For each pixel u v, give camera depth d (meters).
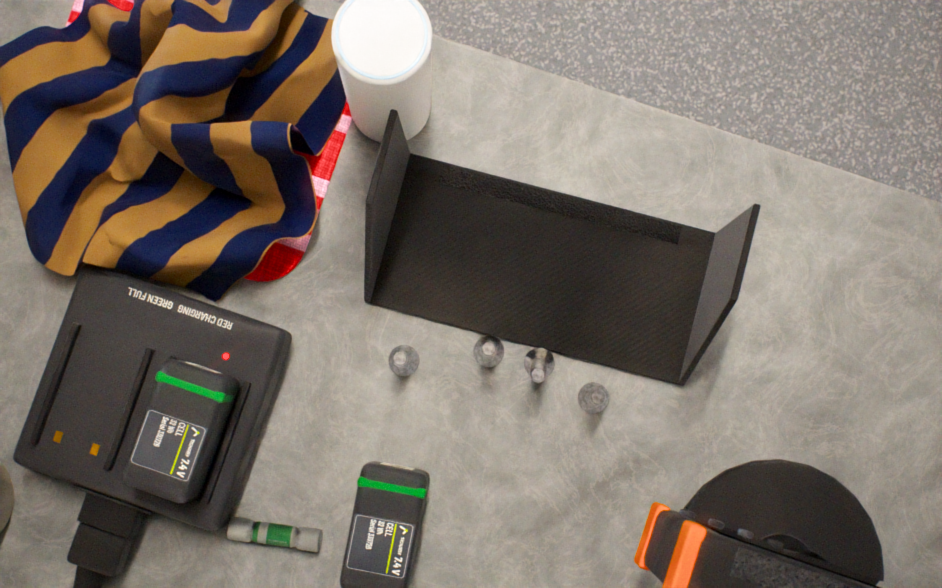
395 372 0.778
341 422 0.777
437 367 0.779
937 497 0.771
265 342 0.747
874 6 1.617
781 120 1.604
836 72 1.609
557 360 0.780
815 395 0.777
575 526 0.771
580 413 0.777
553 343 0.776
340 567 0.769
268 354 0.746
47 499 0.773
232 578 0.769
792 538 0.749
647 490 0.772
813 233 0.786
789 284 0.783
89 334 0.748
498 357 0.777
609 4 1.618
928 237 0.785
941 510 0.771
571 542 0.770
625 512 0.771
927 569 0.768
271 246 0.785
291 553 0.770
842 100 1.606
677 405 0.777
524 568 0.769
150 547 0.770
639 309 0.778
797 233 0.786
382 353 0.780
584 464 0.774
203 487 0.733
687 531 0.539
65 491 0.773
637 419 0.776
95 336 0.748
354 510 0.735
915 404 0.776
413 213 0.784
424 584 0.768
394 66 0.632
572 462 0.774
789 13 1.616
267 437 0.776
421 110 0.736
